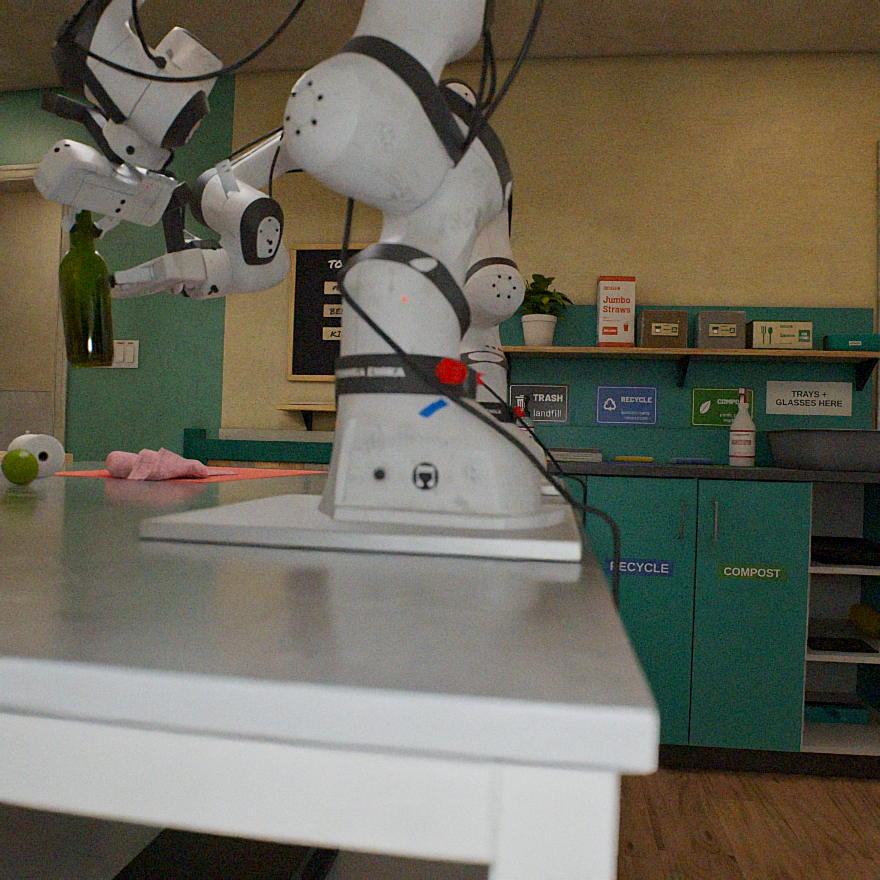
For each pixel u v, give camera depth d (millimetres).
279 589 395
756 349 2602
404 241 699
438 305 663
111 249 3134
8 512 715
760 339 2600
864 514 2670
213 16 2628
